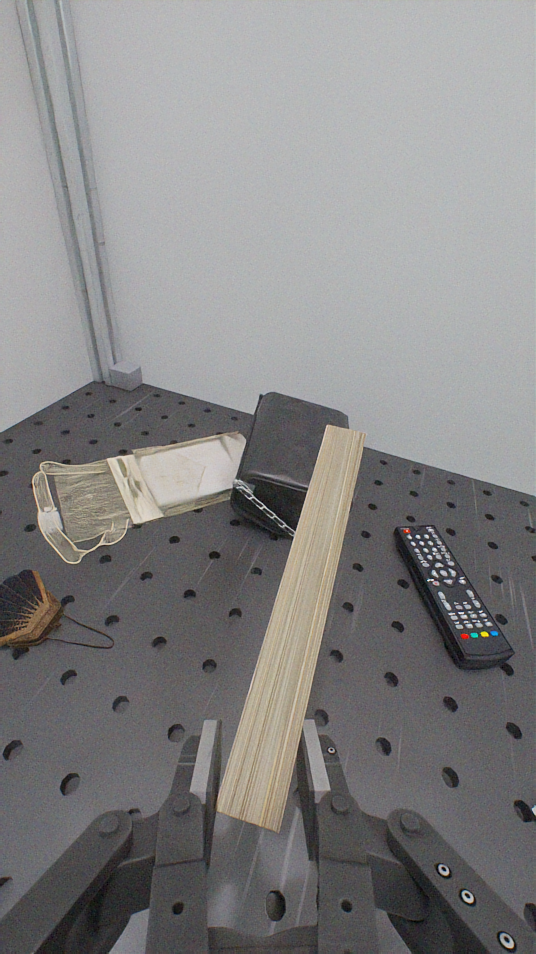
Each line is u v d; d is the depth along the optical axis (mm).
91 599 368
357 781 278
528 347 456
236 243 509
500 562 454
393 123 389
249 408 653
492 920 84
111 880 98
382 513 499
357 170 420
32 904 86
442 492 545
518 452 531
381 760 290
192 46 411
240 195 475
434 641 368
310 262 490
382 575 423
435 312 471
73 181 501
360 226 449
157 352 656
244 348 592
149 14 409
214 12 390
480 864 251
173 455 537
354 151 412
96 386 682
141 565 403
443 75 358
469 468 571
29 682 308
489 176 385
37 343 565
